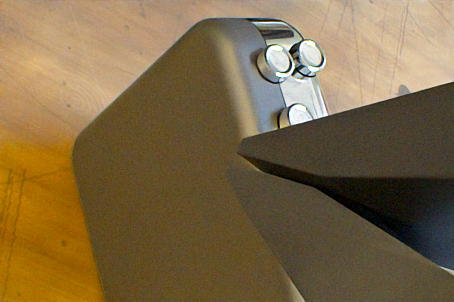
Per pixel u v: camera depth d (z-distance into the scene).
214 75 0.210
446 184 0.068
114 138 0.246
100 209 0.255
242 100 0.205
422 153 0.070
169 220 0.228
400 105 0.075
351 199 0.082
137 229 0.240
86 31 0.291
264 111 0.206
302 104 0.208
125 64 0.294
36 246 0.256
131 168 0.240
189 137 0.219
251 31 0.213
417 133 0.072
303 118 0.207
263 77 0.209
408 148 0.072
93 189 0.257
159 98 0.228
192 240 0.221
